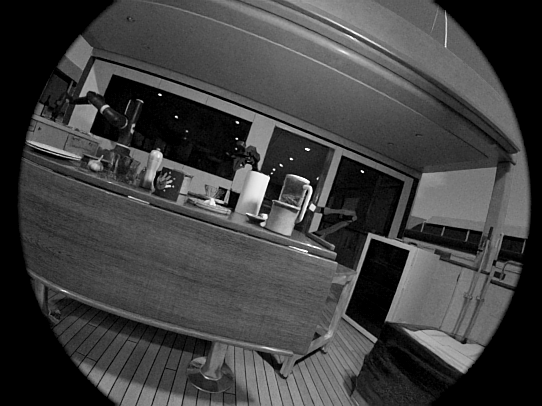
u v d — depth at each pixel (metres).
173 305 0.676
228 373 0.952
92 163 0.754
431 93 1.736
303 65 1.916
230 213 0.973
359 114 2.431
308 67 1.921
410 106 1.958
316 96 2.370
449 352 0.787
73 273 0.617
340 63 1.745
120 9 1.659
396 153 3.110
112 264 0.642
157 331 1.075
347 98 2.203
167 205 0.699
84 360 0.698
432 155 2.729
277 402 0.874
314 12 1.390
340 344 1.547
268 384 0.970
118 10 1.675
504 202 2.026
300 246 0.781
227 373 0.949
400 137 2.601
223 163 8.617
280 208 0.802
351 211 1.417
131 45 2.338
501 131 1.748
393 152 3.115
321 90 2.222
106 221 0.638
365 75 1.781
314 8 1.387
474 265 2.154
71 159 0.807
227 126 4.013
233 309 0.711
